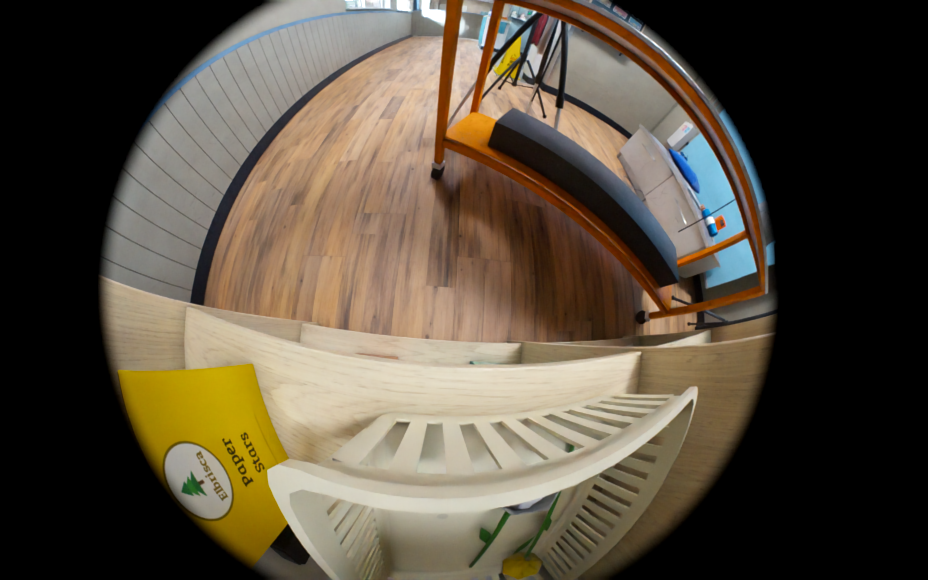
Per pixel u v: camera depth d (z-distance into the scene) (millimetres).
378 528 78
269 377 119
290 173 703
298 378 122
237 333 123
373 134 771
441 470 111
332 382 124
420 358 474
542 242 687
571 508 91
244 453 59
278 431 108
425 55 1260
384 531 84
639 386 133
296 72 545
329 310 589
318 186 687
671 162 442
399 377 129
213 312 176
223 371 80
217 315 185
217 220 568
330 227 649
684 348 82
